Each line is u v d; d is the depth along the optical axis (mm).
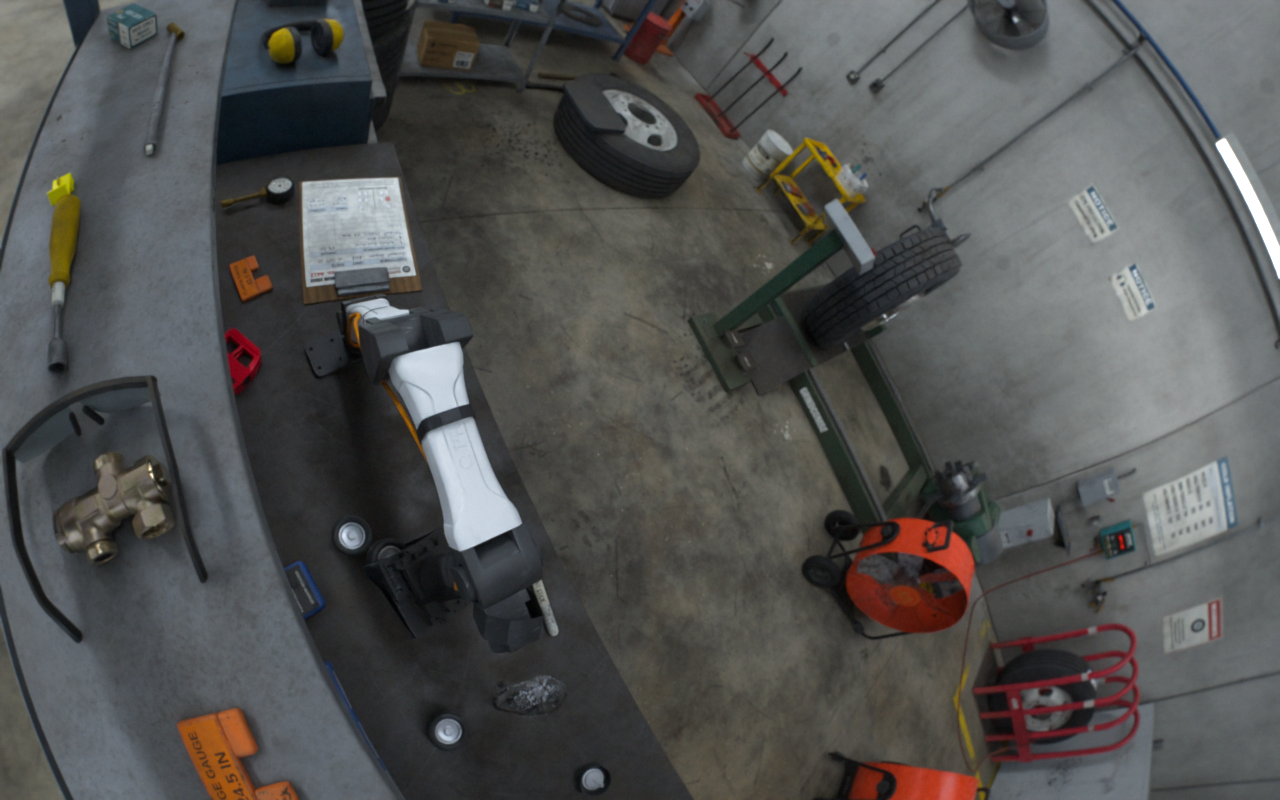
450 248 1892
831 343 2459
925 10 2293
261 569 239
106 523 166
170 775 139
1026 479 2853
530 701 649
